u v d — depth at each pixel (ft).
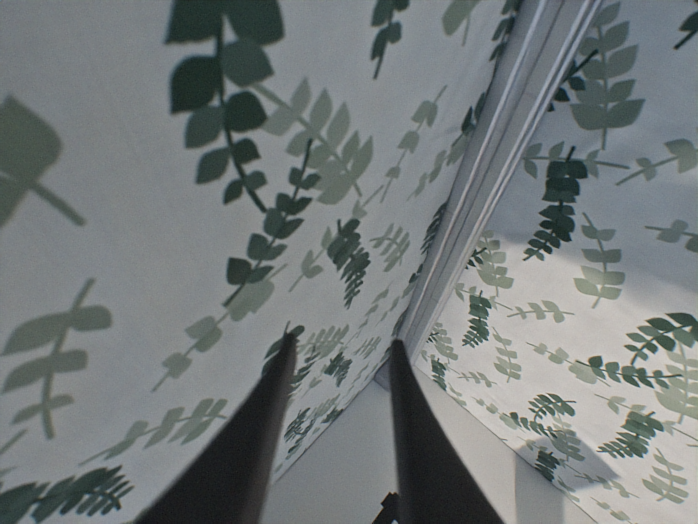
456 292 1.244
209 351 0.506
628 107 0.640
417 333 1.385
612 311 0.879
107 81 0.230
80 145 0.240
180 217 0.334
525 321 1.096
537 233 0.902
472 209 0.877
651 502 1.153
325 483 1.435
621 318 0.873
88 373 0.363
